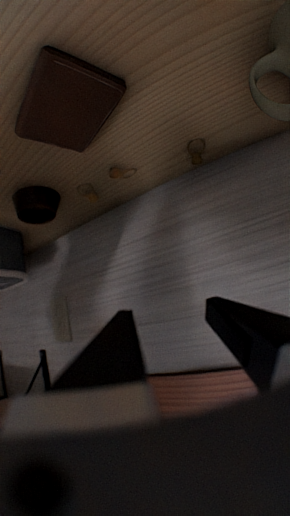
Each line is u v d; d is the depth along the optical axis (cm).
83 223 51.9
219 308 8.5
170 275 39.9
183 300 38.0
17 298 65.9
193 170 40.4
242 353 6.6
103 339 6.6
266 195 33.2
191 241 38.8
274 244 31.7
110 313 45.6
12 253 43.4
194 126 29.1
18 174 30.4
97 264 49.2
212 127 29.7
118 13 13.7
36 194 34.0
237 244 34.7
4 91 17.8
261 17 14.8
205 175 39.1
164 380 35.7
